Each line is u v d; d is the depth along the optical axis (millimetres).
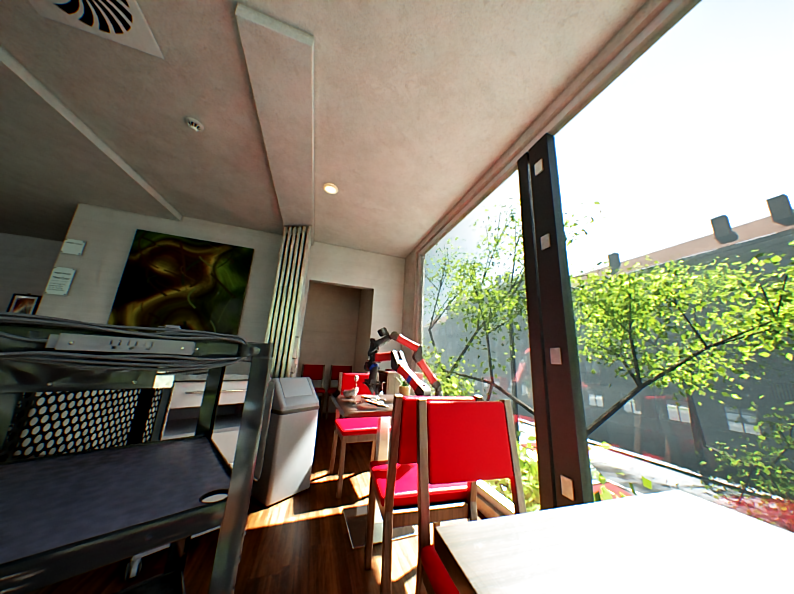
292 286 2941
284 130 1815
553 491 1336
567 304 1413
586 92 1428
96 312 2710
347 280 3745
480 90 1562
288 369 2702
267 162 2228
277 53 1354
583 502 1184
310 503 1793
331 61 1446
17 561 410
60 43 1421
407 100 1643
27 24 1343
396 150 2037
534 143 1763
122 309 2749
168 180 2525
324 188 2501
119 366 510
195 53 1438
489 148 1978
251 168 2309
